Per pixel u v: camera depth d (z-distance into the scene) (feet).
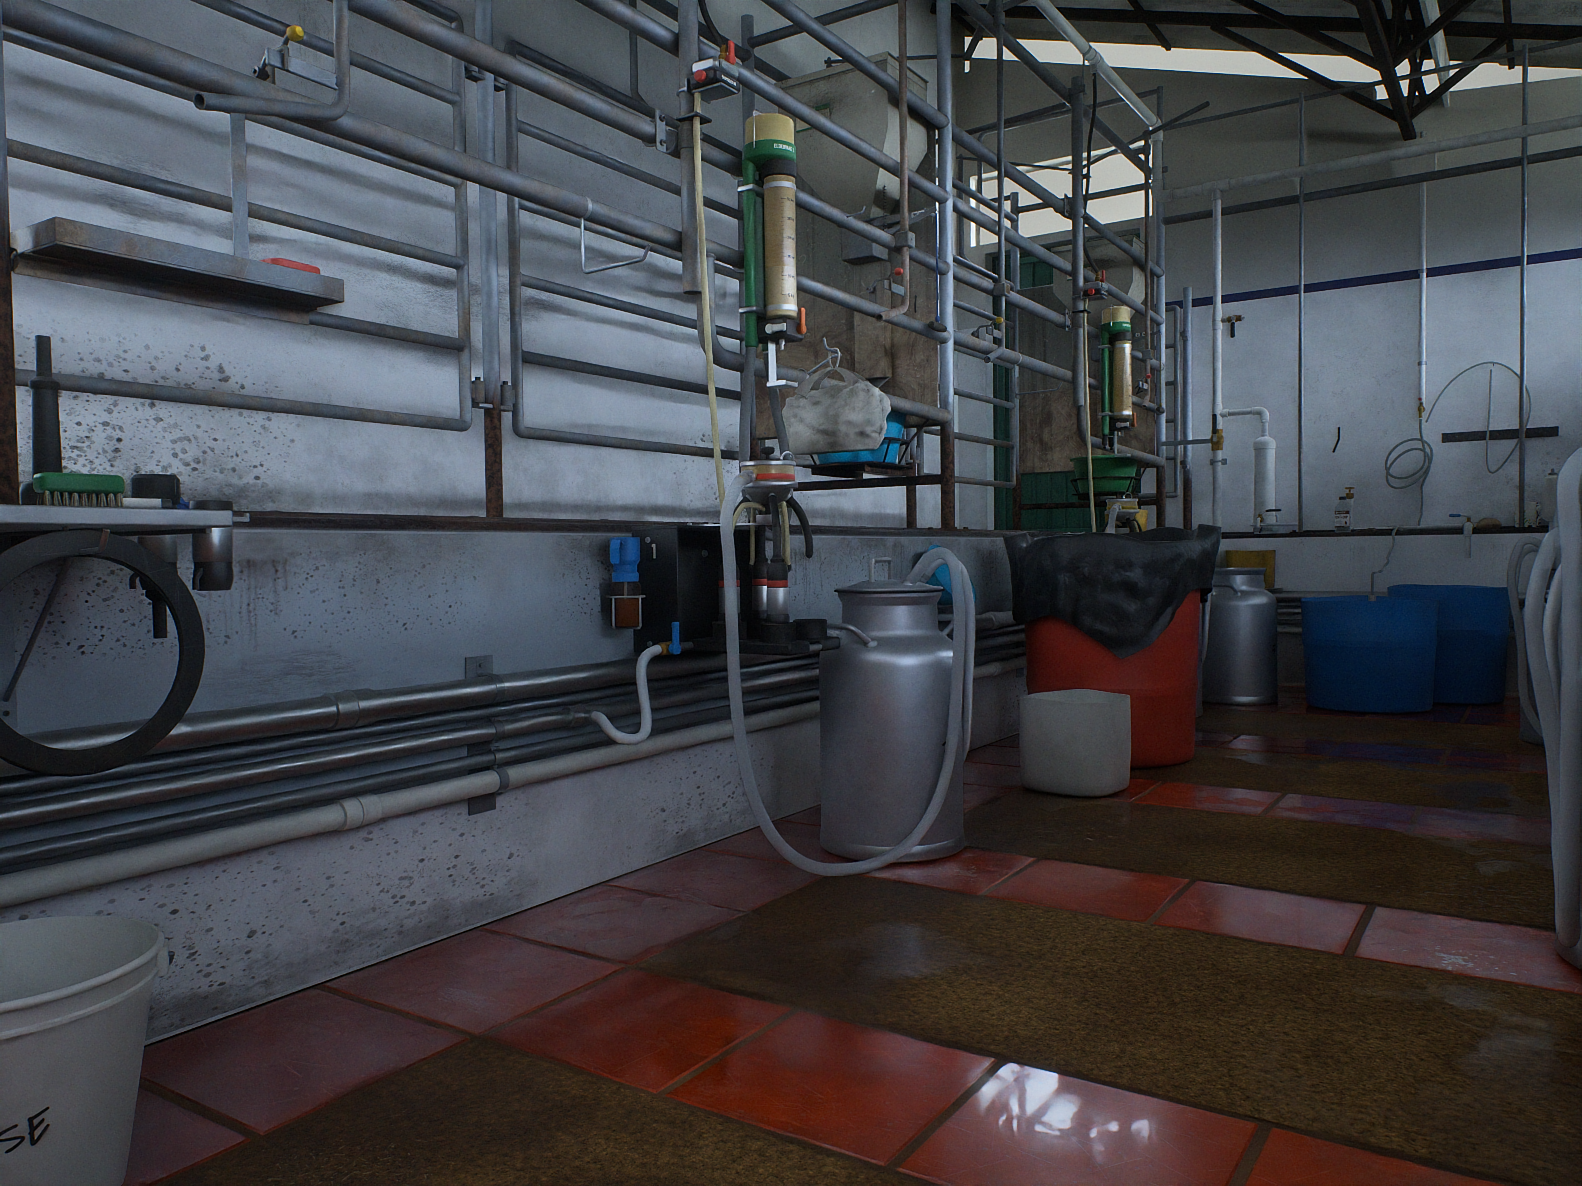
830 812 8.526
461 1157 4.294
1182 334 21.881
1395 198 20.189
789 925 6.921
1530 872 7.835
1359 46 21.296
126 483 10.364
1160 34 22.511
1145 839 8.858
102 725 5.029
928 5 23.609
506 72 7.572
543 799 7.426
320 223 9.235
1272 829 9.120
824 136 12.465
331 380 12.098
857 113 12.231
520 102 14.290
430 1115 4.621
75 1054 3.800
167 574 4.204
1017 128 23.967
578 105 8.137
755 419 14.286
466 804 6.897
